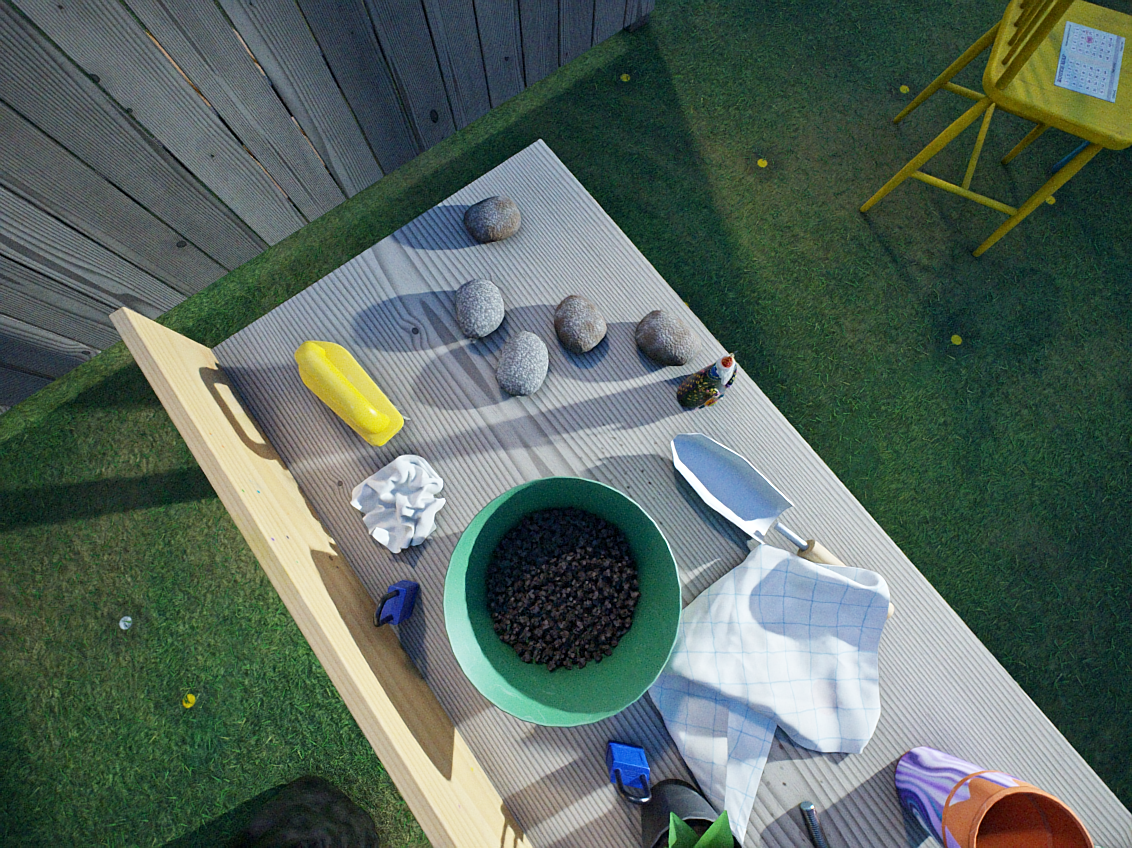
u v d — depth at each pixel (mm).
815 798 493
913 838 486
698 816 412
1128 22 1167
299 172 1323
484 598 508
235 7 952
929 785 449
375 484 525
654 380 584
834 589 498
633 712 508
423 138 1492
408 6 1153
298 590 417
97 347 1369
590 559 536
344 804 1144
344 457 561
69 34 840
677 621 433
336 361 548
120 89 943
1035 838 423
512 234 611
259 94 1105
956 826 402
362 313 599
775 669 498
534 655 491
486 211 599
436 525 546
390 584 533
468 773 465
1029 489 1379
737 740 492
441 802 396
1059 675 1279
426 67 1308
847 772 498
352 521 546
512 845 449
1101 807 493
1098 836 488
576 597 513
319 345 552
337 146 1332
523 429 570
